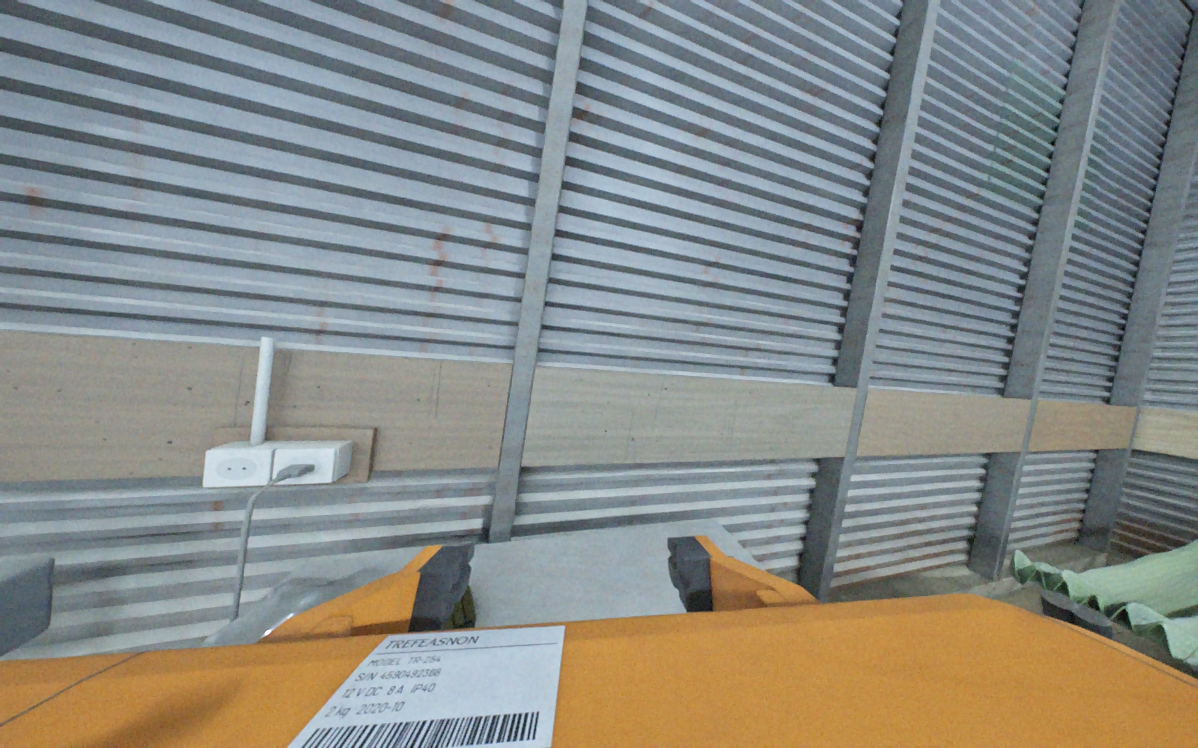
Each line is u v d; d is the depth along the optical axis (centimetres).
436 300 63.1
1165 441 140.7
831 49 84.8
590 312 72.9
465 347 65.4
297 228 54.3
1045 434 122.5
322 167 55.7
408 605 6.9
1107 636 38.5
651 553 57.3
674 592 48.2
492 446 59.3
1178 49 146.1
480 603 43.1
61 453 42.3
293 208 53.8
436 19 59.1
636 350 74.9
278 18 51.9
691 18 74.5
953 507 124.7
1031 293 121.1
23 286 46.5
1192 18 146.8
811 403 83.3
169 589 52.7
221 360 46.5
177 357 45.0
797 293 88.5
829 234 92.1
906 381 109.2
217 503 55.4
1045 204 120.8
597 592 46.9
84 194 46.1
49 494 48.3
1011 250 118.4
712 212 80.5
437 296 63.0
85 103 46.2
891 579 116.3
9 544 48.2
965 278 114.9
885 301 102.7
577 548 57.0
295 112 52.5
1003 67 110.2
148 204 48.5
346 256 57.9
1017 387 121.2
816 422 84.5
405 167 57.7
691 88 76.0
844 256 94.6
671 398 70.2
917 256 103.6
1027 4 108.8
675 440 71.5
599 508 78.1
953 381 114.3
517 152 65.3
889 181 87.7
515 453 60.7
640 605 45.1
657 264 77.1
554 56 65.4
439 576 7.3
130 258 49.5
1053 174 119.9
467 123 60.1
